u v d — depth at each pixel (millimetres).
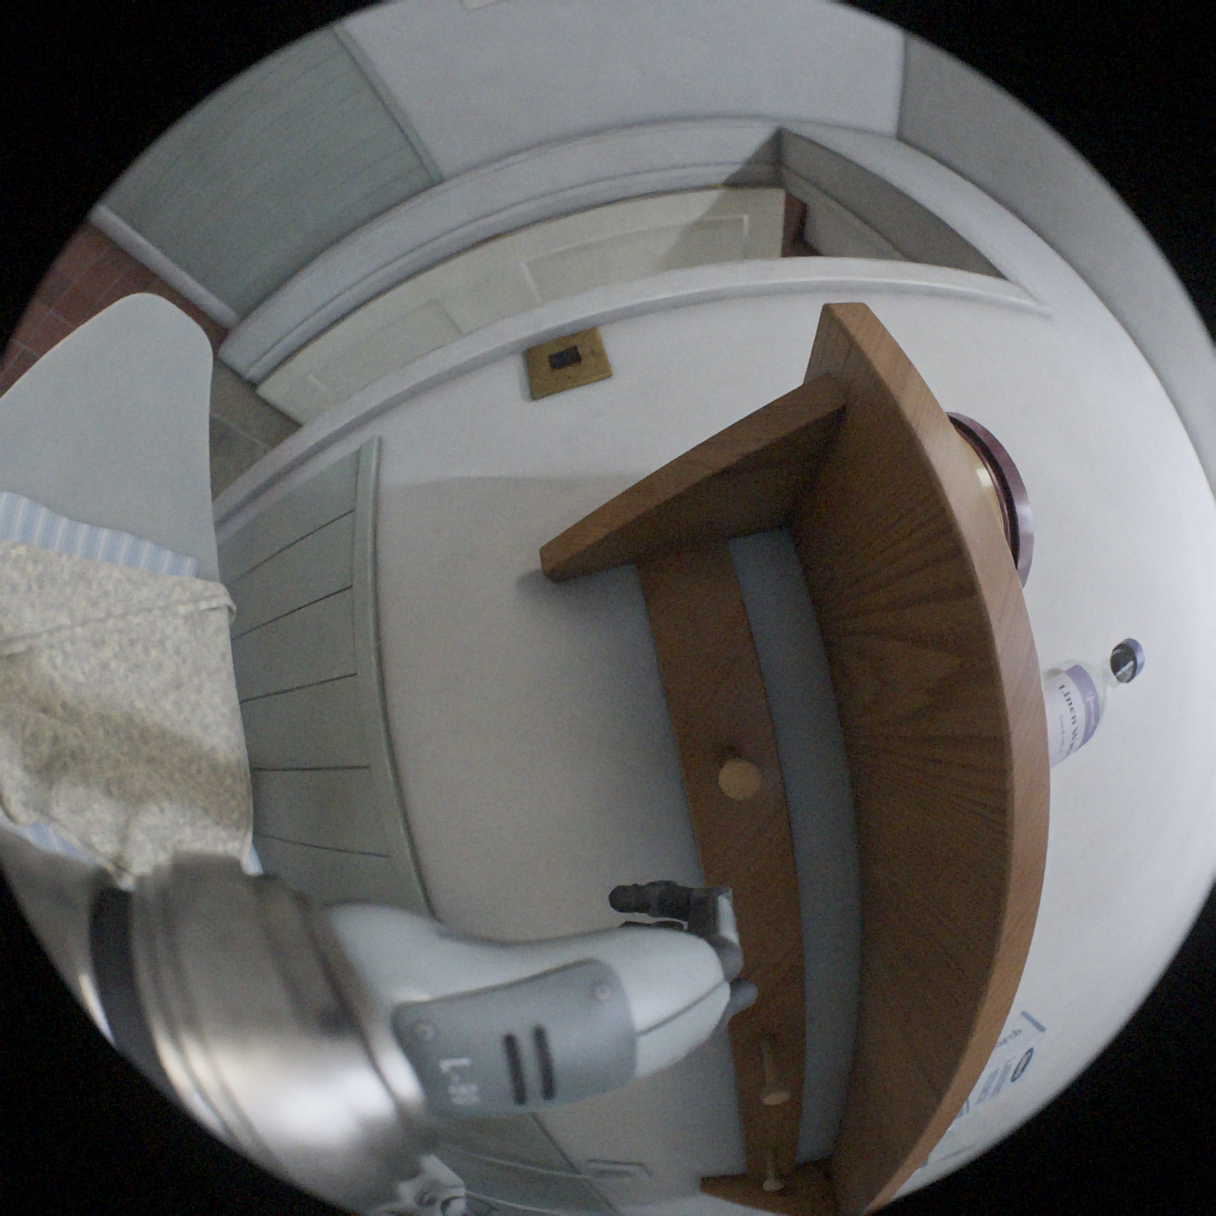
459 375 410
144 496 185
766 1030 205
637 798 292
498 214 757
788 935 227
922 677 145
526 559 345
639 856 282
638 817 289
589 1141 197
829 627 259
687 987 56
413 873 304
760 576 303
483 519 363
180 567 229
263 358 916
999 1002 55
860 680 219
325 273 742
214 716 240
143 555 186
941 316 303
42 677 71
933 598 127
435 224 735
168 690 197
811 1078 185
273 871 348
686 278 351
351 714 352
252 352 871
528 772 312
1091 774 186
